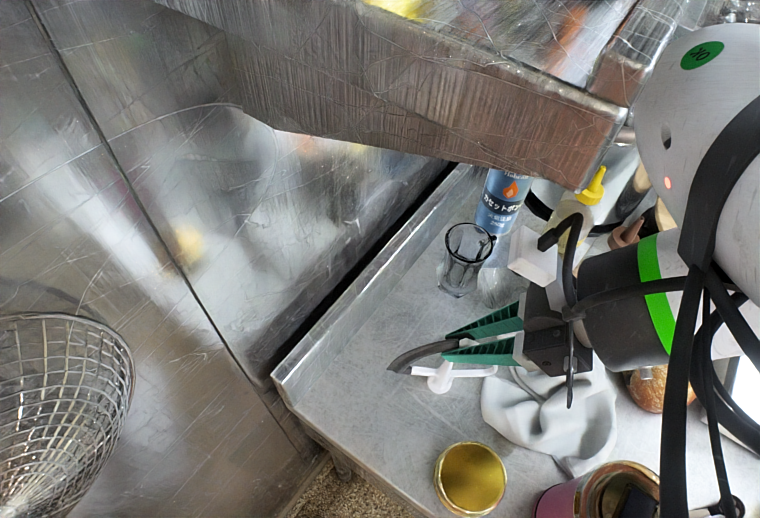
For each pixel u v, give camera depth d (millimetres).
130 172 227
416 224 609
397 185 569
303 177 375
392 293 661
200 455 491
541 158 116
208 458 515
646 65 85
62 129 183
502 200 650
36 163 181
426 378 588
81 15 164
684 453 120
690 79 194
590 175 111
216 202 299
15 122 164
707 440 540
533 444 514
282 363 491
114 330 259
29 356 227
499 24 114
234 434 545
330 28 130
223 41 232
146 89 209
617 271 321
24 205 185
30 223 192
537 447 527
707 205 170
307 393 572
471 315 643
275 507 1001
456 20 114
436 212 641
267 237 377
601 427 531
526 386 575
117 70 191
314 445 988
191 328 350
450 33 110
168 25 200
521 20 116
